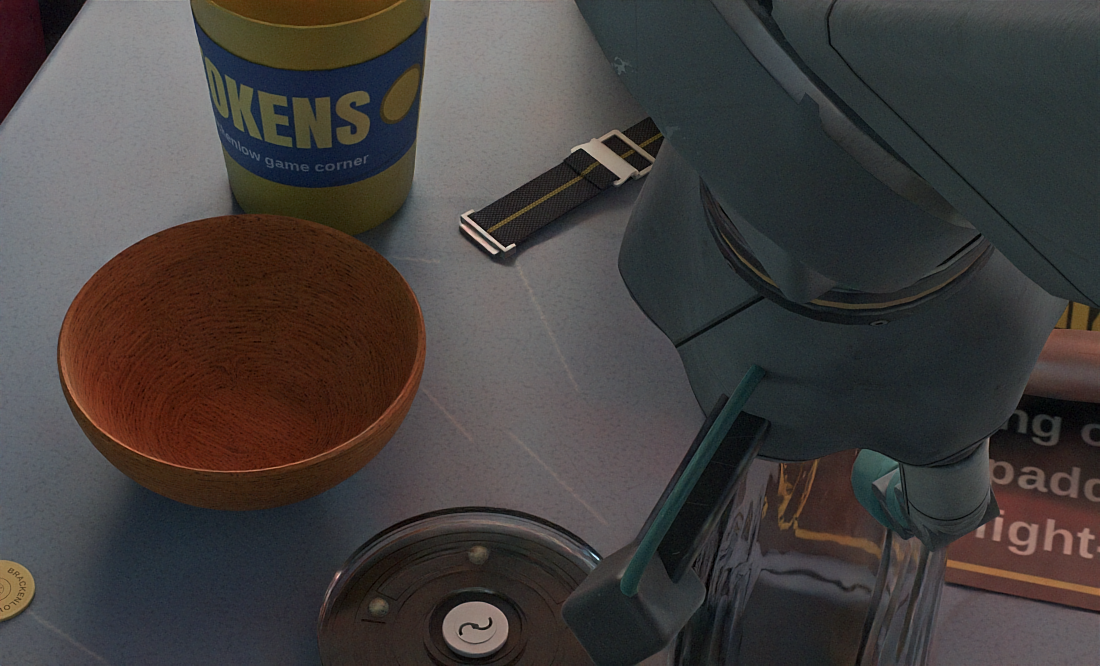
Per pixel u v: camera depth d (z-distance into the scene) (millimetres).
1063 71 250
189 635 826
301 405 885
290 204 939
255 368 893
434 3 1051
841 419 512
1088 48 244
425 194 972
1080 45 246
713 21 365
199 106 1004
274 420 879
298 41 872
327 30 868
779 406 510
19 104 1003
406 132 934
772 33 362
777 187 371
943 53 276
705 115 369
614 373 910
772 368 502
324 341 891
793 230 376
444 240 955
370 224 955
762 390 508
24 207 962
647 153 986
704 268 506
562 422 893
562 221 963
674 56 369
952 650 828
